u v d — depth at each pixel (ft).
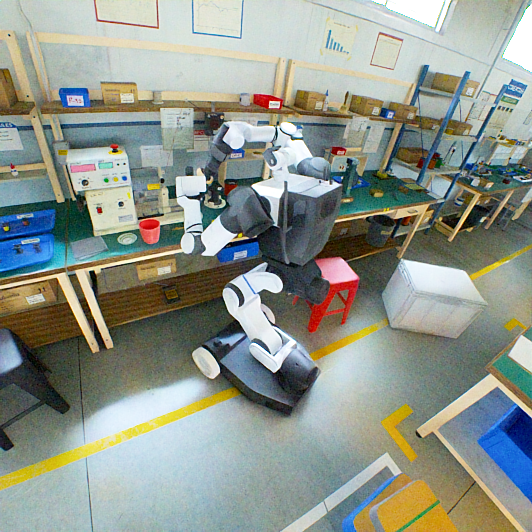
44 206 5.128
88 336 5.132
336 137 7.886
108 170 4.105
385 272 8.915
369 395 5.482
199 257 7.705
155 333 6.064
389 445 4.724
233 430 4.683
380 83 7.385
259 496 3.945
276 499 3.936
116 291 6.336
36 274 3.749
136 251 4.395
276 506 3.865
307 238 3.098
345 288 6.055
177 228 5.001
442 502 4.060
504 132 12.484
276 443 4.590
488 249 11.226
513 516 3.516
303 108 6.146
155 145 5.740
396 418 5.136
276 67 5.864
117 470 3.961
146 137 5.551
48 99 4.187
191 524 3.578
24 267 3.785
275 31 5.377
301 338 6.464
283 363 4.706
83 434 4.275
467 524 3.841
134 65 4.673
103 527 3.409
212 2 4.590
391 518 3.191
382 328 6.981
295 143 3.977
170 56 4.844
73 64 4.252
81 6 3.857
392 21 6.227
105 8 3.997
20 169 4.699
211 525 3.598
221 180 6.671
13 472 3.707
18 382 3.596
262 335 4.937
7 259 3.854
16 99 3.959
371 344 6.537
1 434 3.713
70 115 4.674
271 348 4.907
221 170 6.540
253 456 4.387
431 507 3.306
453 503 4.057
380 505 3.296
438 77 7.565
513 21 7.901
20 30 3.698
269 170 7.539
